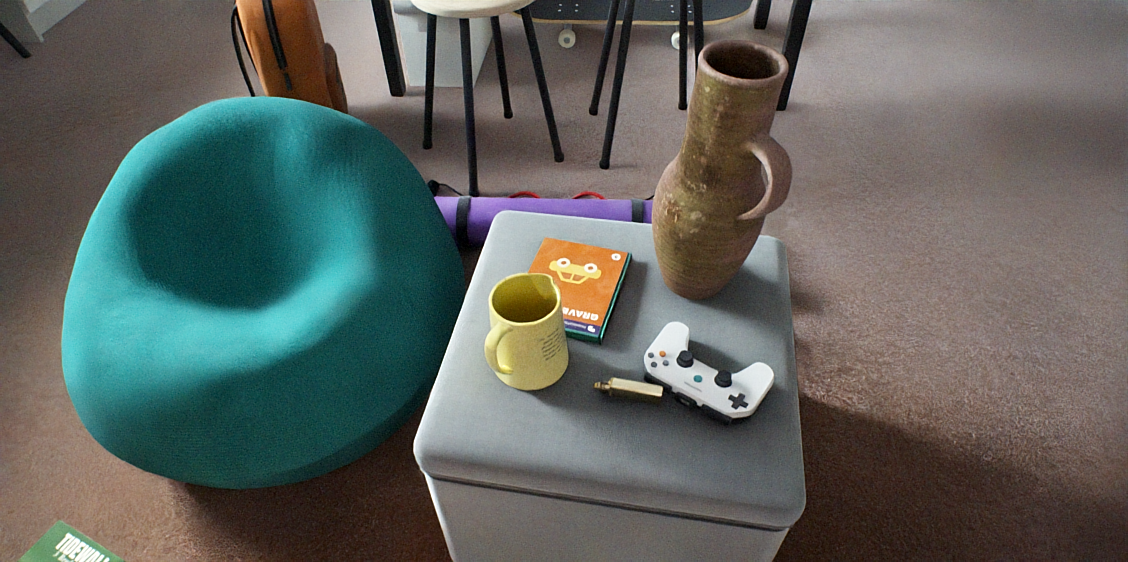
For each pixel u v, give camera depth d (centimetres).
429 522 112.4
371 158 116.0
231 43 231.3
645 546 88.7
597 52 219.7
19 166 185.2
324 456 105.1
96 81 216.2
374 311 106.7
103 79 217.0
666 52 218.6
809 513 111.7
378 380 105.4
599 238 105.7
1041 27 224.8
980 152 178.2
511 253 104.0
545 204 150.5
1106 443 119.0
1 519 114.4
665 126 189.7
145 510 115.0
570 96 201.8
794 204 165.5
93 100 208.2
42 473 120.2
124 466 120.8
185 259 115.6
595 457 80.0
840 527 109.9
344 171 114.4
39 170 183.6
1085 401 125.0
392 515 113.4
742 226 82.9
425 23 194.5
